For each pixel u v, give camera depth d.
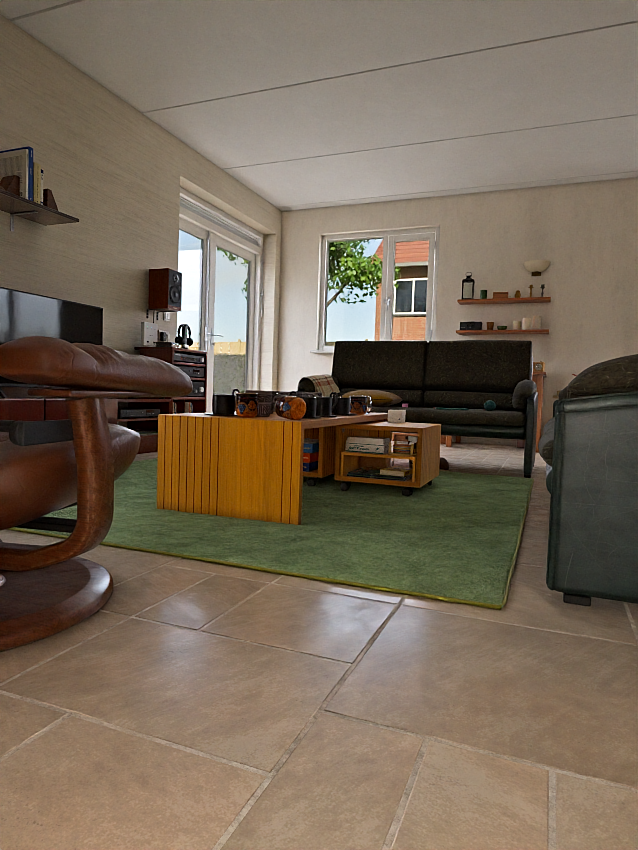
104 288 4.285
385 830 0.646
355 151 5.170
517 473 3.793
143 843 0.617
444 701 0.924
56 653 1.046
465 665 1.051
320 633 1.170
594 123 4.496
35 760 0.747
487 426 3.630
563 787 0.728
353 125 4.660
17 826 0.635
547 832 0.652
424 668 1.034
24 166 3.306
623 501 1.329
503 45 3.552
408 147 5.040
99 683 0.946
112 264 4.349
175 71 3.951
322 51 3.664
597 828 0.660
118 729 0.822
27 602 1.166
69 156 3.921
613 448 1.333
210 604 1.308
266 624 1.206
